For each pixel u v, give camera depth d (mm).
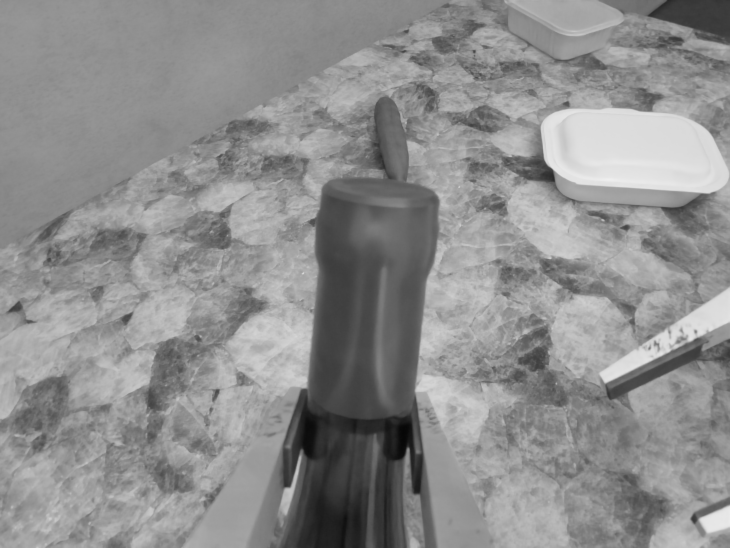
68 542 367
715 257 514
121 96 879
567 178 539
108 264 547
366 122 701
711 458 384
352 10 1167
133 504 382
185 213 595
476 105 716
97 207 610
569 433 402
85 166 896
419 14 1347
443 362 450
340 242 114
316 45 1143
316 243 122
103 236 576
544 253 528
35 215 875
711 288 489
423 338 467
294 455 135
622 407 414
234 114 1075
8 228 852
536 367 442
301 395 154
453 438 404
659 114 608
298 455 143
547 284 501
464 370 444
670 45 805
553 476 381
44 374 460
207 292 515
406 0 1283
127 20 822
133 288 523
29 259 558
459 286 505
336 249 115
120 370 460
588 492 373
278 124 708
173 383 448
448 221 566
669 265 510
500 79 759
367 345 121
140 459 405
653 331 460
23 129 792
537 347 455
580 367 440
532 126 677
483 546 95
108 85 853
